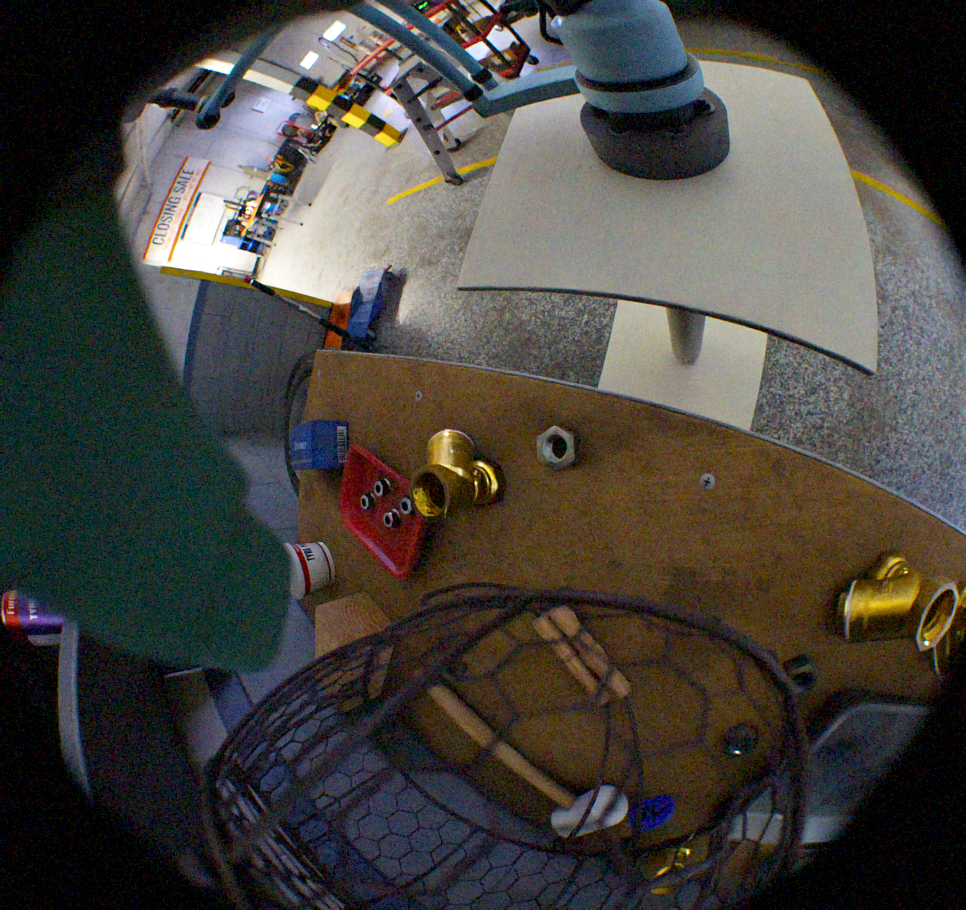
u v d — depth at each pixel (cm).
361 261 202.8
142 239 258.0
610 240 22.9
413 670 37.2
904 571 5.4
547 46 87.5
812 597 11.9
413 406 34.4
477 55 126.2
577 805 18.2
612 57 7.8
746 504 15.8
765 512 14.9
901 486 35.4
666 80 8.4
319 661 11.5
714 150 12.9
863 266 8.3
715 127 10.8
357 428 41.7
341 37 171.2
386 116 207.8
